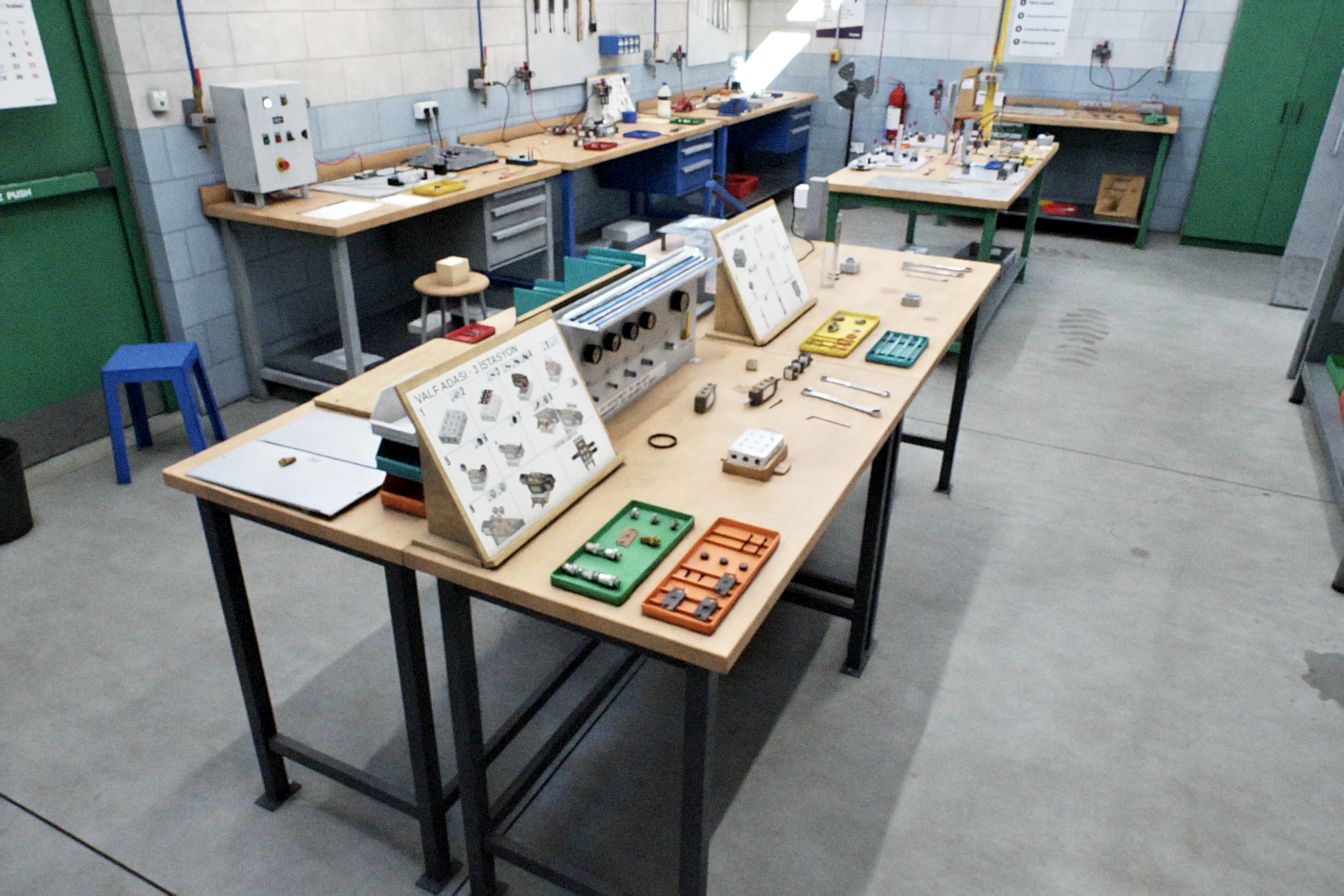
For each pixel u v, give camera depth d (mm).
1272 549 3288
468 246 4607
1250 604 2991
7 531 3176
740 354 2447
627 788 2267
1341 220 4380
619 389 2084
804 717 2496
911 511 3483
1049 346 5112
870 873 2062
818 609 2650
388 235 4923
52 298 3600
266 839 2118
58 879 2018
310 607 2895
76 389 3760
